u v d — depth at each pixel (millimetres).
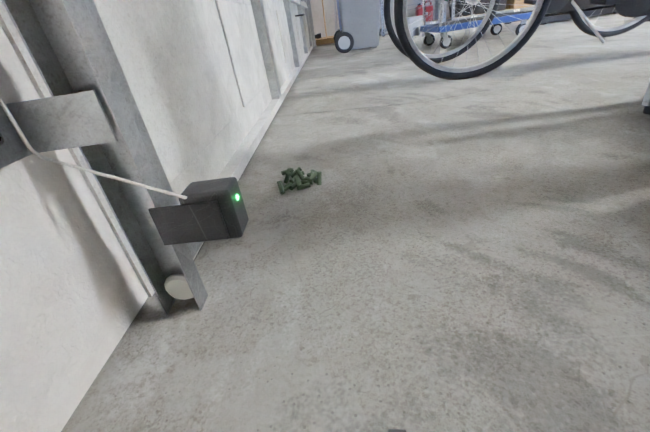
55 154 375
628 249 456
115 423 343
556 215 545
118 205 393
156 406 352
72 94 314
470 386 325
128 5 507
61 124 329
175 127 606
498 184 659
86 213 409
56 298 356
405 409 315
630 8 1335
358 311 427
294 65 2602
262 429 317
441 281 452
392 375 346
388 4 1869
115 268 448
